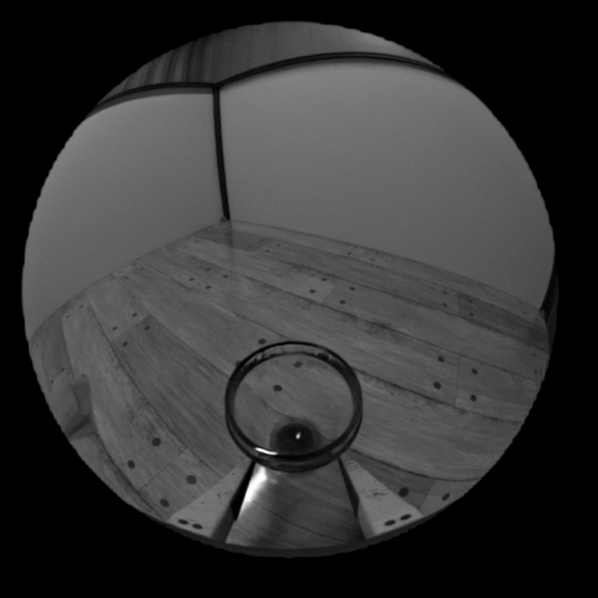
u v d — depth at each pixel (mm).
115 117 334
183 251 613
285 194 660
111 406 212
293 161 586
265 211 739
